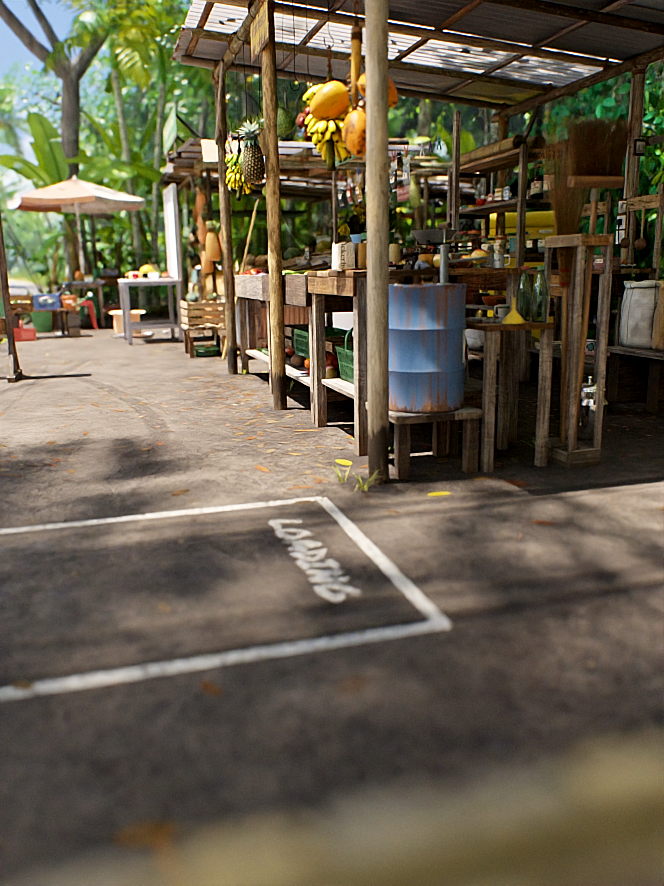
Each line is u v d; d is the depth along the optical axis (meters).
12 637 1.774
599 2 4.243
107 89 15.059
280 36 5.173
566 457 3.180
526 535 2.388
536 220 6.832
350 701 1.486
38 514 2.687
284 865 0.235
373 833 0.287
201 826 1.157
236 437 3.881
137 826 1.156
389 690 1.523
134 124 29.394
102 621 1.848
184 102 28.113
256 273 5.762
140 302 15.177
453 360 3.015
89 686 1.557
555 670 1.586
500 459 3.339
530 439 3.716
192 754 1.331
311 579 2.078
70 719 1.442
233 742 1.363
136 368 6.796
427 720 1.419
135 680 1.577
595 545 2.291
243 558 2.239
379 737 1.370
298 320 7.517
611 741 1.346
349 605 1.912
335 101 2.818
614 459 3.303
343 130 2.840
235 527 2.513
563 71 5.562
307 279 3.998
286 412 4.521
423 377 2.993
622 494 2.797
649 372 4.337
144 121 30.270
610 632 1.746
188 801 1.213
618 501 2.714
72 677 1.593
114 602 1.954
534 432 3.871
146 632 1.788
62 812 1.192
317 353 3.998
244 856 0.277
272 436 3.889
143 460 3.438
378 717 1.431
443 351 2.981
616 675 1.562
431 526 2.487
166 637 1.761
